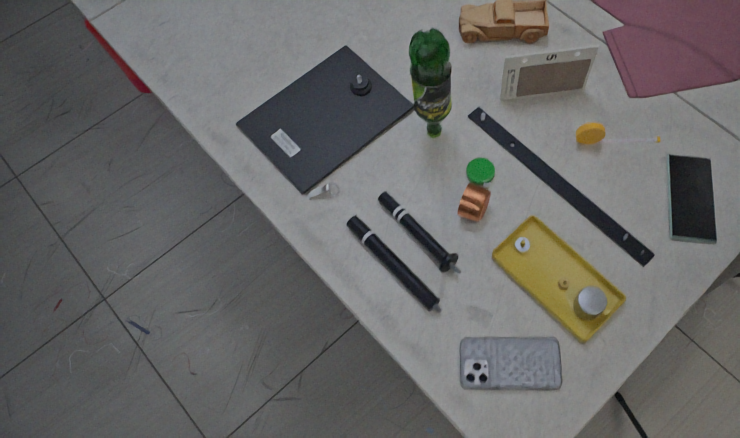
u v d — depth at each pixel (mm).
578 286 831
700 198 883
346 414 1494
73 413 1501
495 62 1008
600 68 1000
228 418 1493
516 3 1012
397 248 863
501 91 951
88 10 1068
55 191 1778
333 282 841
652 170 915
